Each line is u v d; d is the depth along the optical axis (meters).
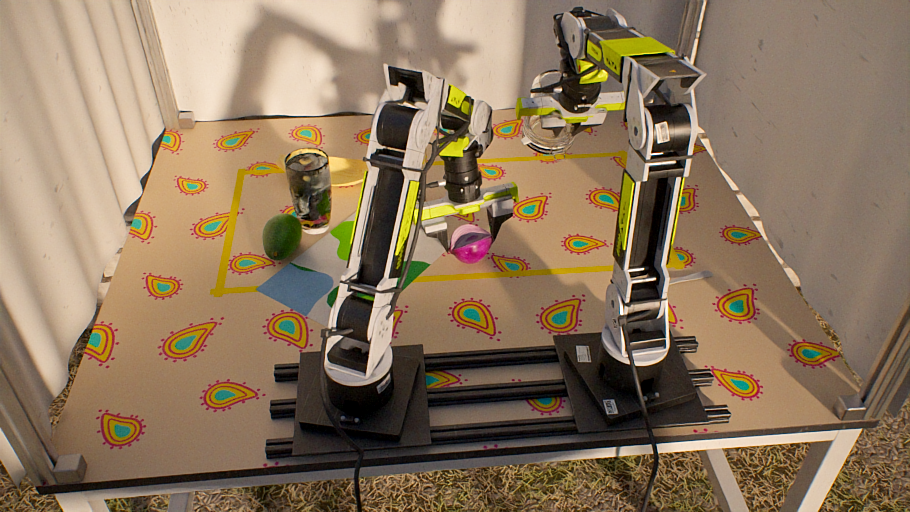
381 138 1.009
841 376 1.191
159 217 1.480
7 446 1.004
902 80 1.055
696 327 1.268
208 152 1.657
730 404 1.147
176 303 1.300
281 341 1.235
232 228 1.456
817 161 1.274
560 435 1.098
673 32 1.746
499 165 1.630
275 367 1.167
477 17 1.673
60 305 1.182
